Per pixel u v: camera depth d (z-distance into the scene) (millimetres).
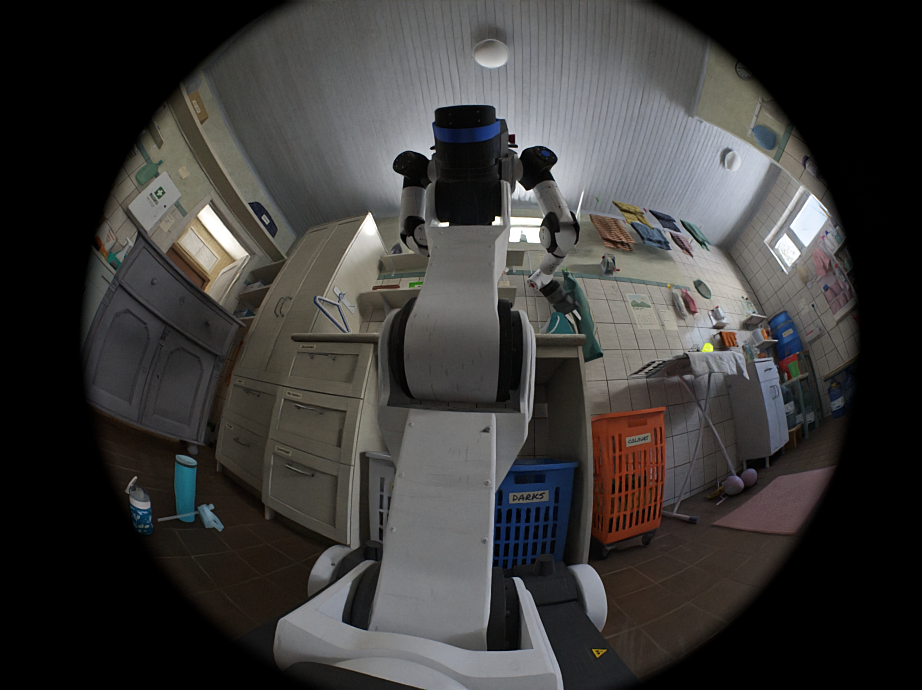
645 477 602
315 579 199
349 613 83
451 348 238
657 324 1330
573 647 78
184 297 612
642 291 1480
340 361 791
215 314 875
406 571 126
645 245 1752
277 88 616
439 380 247
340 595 88
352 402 704
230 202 1138
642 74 549
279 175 1476
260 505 566
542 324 1403
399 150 1524
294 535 474
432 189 395
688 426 966
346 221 1454
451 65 825
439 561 136
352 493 571
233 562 163
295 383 750
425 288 292
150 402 350
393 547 143
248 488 637
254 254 1708
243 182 1236
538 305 1473
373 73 808
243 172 1177
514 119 1249
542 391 1181
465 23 474
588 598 186
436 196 389
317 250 1313
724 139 625
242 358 948
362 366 766
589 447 597
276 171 1419
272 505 504
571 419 772
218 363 908
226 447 685
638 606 174
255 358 939
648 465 591
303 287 1151
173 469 309
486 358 236
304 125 1077
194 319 706
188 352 684
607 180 1608
